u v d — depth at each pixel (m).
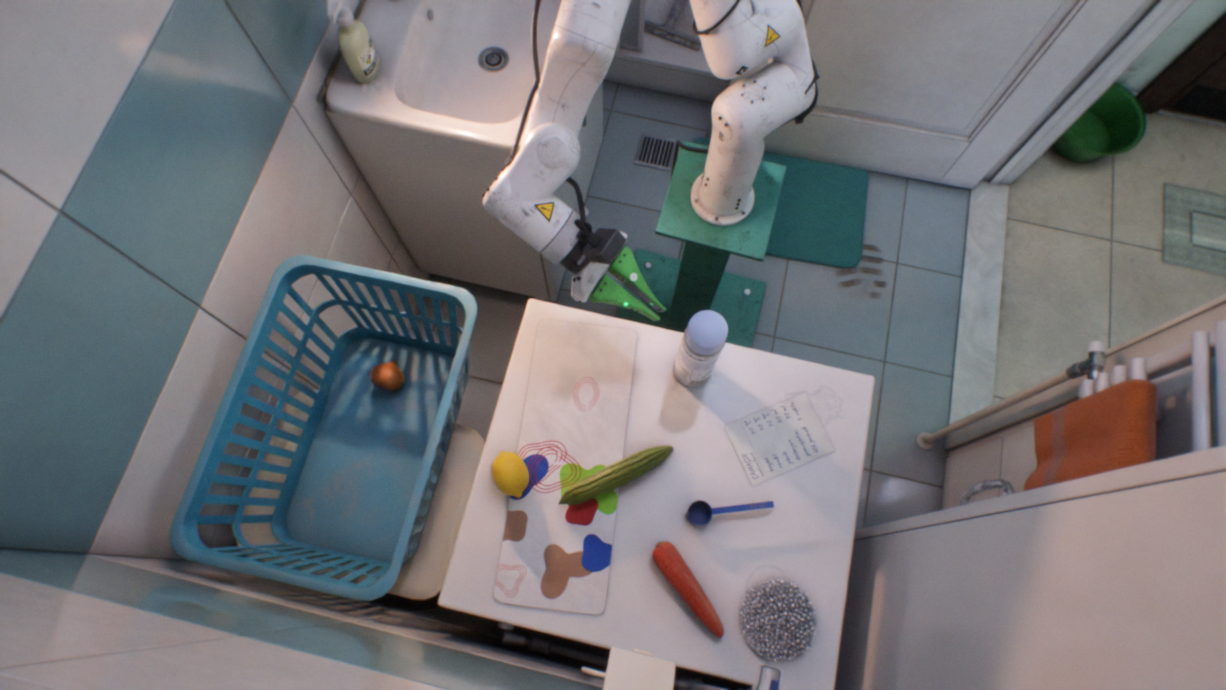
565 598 1.043
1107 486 0.602
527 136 0.912
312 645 0.734
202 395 1.175
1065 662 0.601
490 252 1.778
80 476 0.956
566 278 2.126
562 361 1.156
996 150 2.043
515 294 2.108
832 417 1.137
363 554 1.292
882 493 1.942
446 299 1.211
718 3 1.001
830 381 1.155
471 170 1.419
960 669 0.768
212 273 1.130
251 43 1.099
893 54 1.792
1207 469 0.501
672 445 1.119
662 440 1.121
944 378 2.047
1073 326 2.103
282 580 1.044
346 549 1.294
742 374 1.157
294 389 1.472
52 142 0.803
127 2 0.858
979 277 2.142
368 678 0.642
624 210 2.200
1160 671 0.499
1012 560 0.717
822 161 2.251
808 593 1.053
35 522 0.900
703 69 2.185
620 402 1.136
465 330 1.168
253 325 1.166
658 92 2.338
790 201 2.209
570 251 0.952
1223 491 0.481
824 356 2.062
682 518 1.084
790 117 1.140
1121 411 1.137
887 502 1.935
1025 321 2.106
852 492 1.100
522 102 1.480
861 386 1.153
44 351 0.855
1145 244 2.191
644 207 2.205
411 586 1.283
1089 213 2.222
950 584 0.835
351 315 1.354
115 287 0.941
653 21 2.335
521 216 0.925
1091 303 2.127
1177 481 0.524
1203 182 2.263
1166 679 0.493
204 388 1.176
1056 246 2.184
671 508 1.088
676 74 2.228
